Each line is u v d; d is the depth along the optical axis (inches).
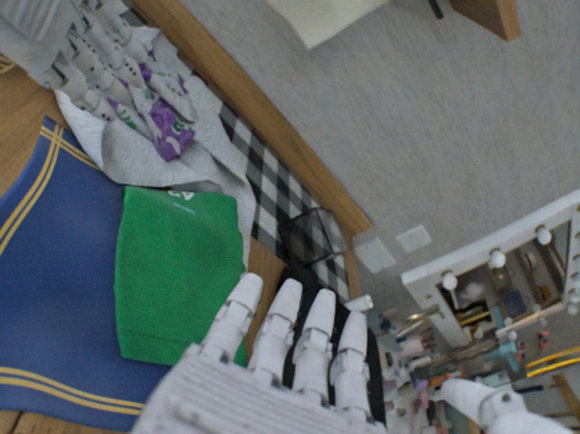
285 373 15.21
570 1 19.28
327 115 27.53
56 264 9.21
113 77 8.29
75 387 7.95
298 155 28.74
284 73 24.83
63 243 9.73
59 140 10.92
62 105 11.00
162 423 2.24
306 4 15.77
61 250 9.57
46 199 9.68
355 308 26.02
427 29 21.69
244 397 2.92
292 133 27.18
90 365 8.75
